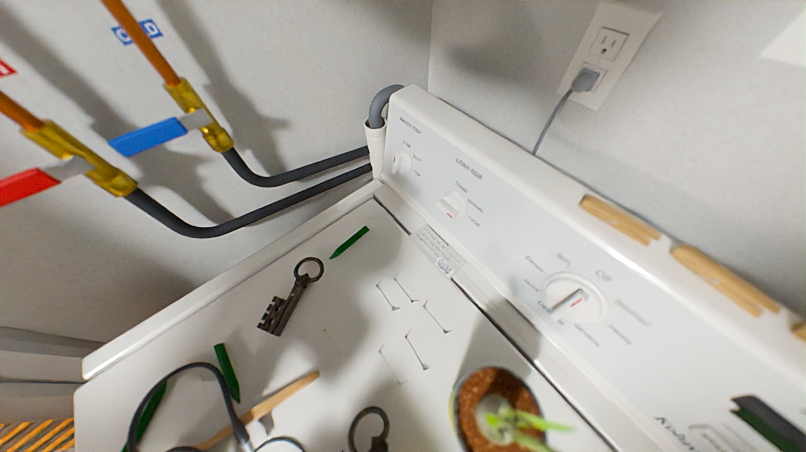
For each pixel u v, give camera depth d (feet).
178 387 1.074
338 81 1.474
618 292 0.847
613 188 1.303
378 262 1.391
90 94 0.890
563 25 1.107
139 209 1.206
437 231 1.474
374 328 1.194
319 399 1.040
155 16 0.879
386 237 1.482
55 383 1.309
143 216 1.236
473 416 0.764
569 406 1.016
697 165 1.005
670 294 0.741
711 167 0.977
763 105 0.808
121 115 0.973
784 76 0.752
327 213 1.597
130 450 0.862
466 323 1.199
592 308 0.895
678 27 0.860
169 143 1.126
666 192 1.133
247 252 1.819
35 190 0.816
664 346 0.802
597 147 1.259
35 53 0.770
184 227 1.284
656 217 1.218
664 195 1.145
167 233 1.362
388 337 1.171
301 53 1.254
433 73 1.876
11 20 0.713
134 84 0.945
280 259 1.414
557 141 1.405
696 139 0.969
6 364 1.128
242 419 0.966
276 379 1.084
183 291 1.661
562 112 1.302
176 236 1.405
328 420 1.000
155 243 1.353
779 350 0.632
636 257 0.787
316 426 0.990
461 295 1.278
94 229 1.138
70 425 1.429
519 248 1.091
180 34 0.944
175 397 1.054
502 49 1.375
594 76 1.069
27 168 0.899
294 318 1.228
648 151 1.106
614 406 1.011
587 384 1.055
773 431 0.674
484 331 1.177
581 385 1.053
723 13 0.777
